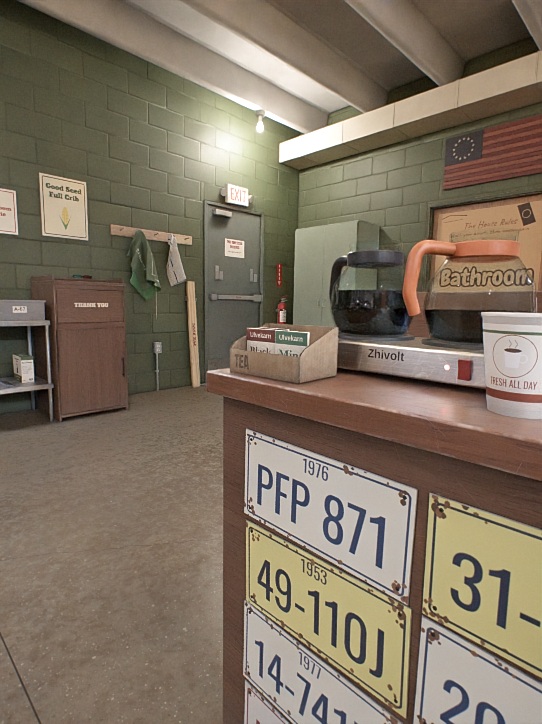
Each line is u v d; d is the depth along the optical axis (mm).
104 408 3448
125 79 3823
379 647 539
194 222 4507
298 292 5164
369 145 4676
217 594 1341
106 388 3442
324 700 616
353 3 2865
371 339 708
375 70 4213
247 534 712
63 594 1330
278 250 5465
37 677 1036
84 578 1408
